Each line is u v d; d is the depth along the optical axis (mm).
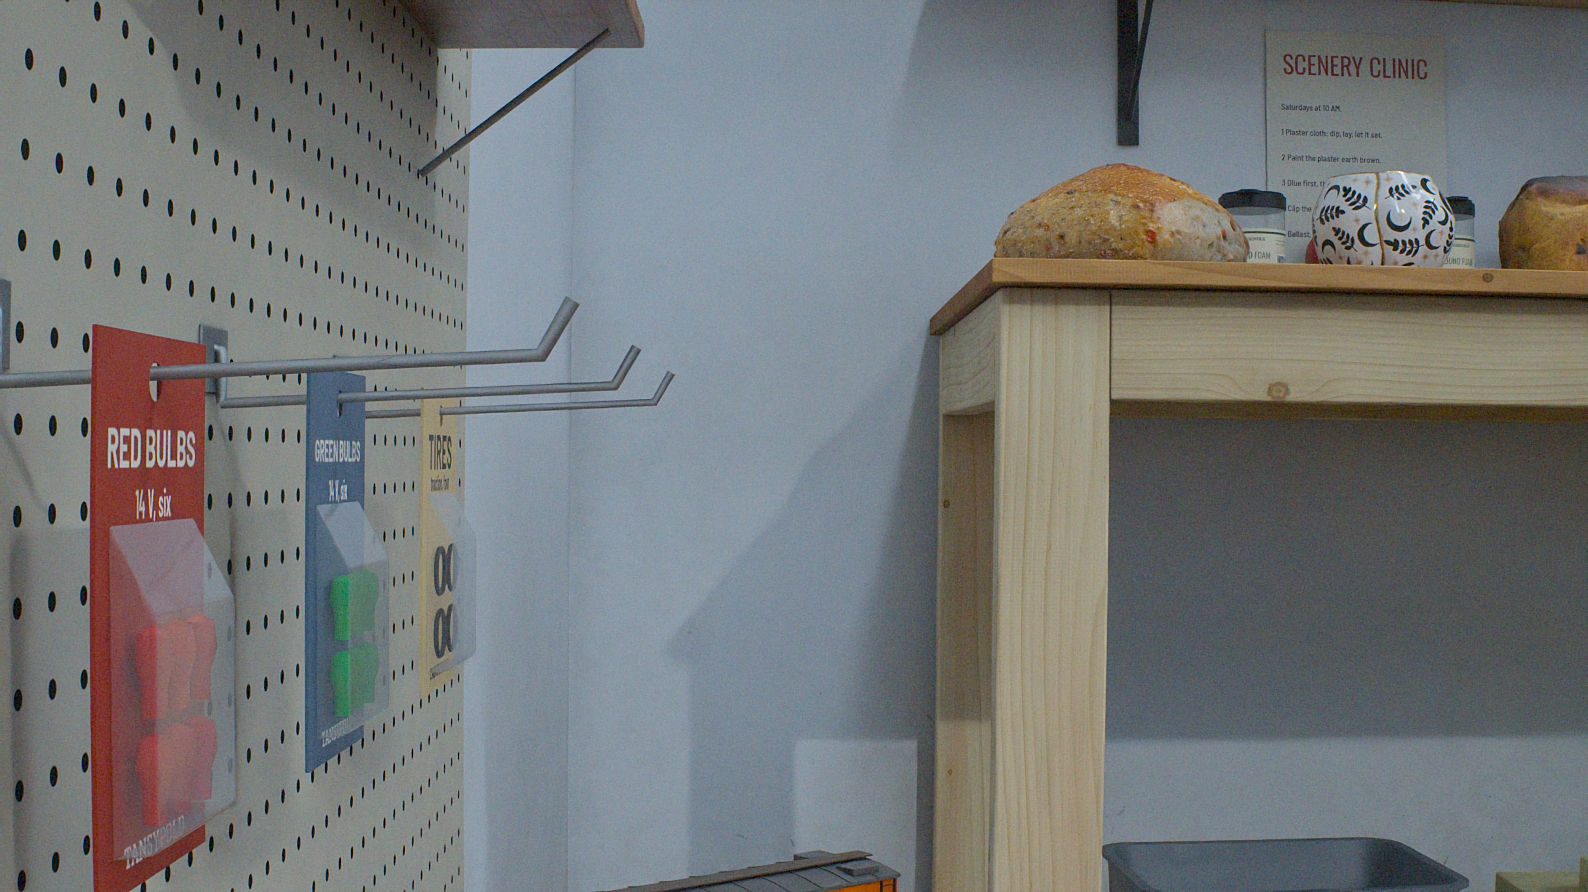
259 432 743
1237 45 2108
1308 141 2103
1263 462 2107
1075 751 1488
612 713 2110
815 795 2109
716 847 2109
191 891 653
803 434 2109
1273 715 2107
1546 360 1487
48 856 520
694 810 2109
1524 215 1556
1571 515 2105
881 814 2108
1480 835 2105
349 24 882
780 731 2109
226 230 693
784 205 2110
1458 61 2107
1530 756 2105
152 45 603
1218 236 1601
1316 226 1585
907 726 2108
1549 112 2106
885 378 2109
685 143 2110
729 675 2109
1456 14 2107
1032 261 1461
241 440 718
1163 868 1847
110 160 568
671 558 2110
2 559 490
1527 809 2105
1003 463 1489
